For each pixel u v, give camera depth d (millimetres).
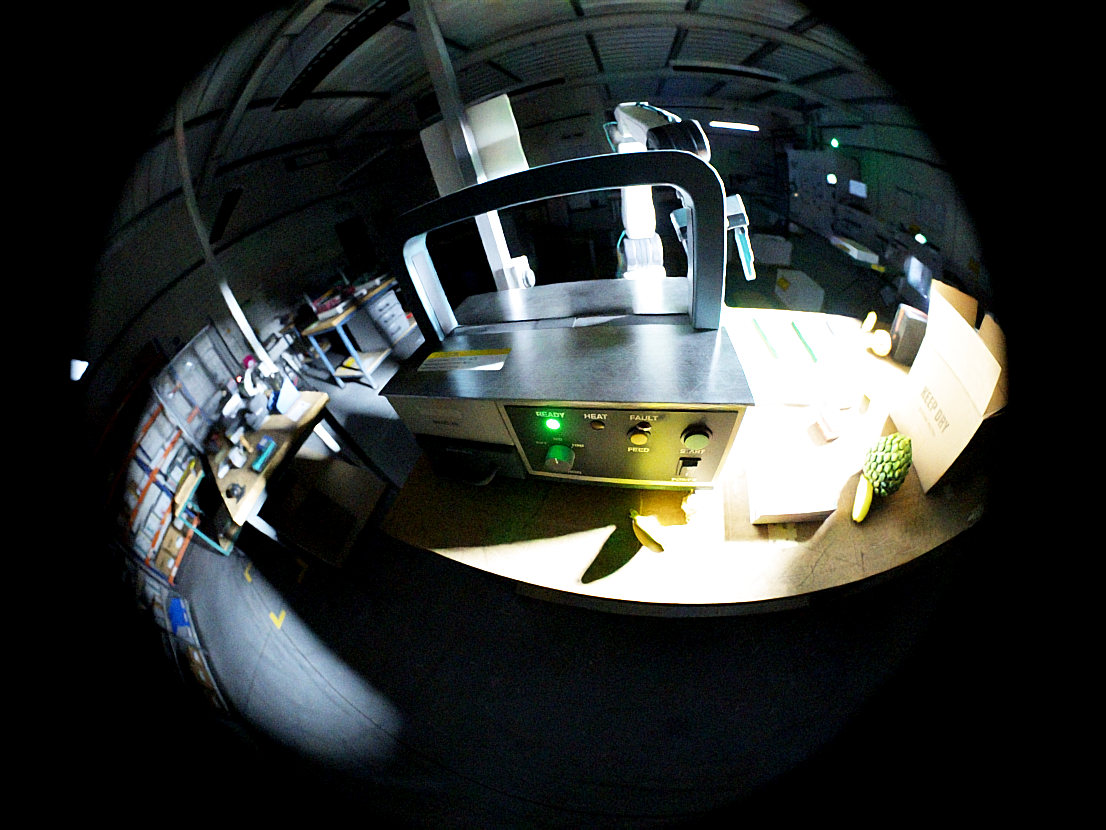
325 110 1964
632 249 823
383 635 918
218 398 2104
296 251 3437
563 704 630
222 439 1101
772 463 345
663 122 295
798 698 286
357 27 406
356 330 2756
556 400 319
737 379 271
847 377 429
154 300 1085
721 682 525
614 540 374
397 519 476
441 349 482
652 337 365
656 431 315
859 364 419
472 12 1092
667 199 8270
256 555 1292
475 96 3866
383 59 1487
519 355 405
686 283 471
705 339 336
